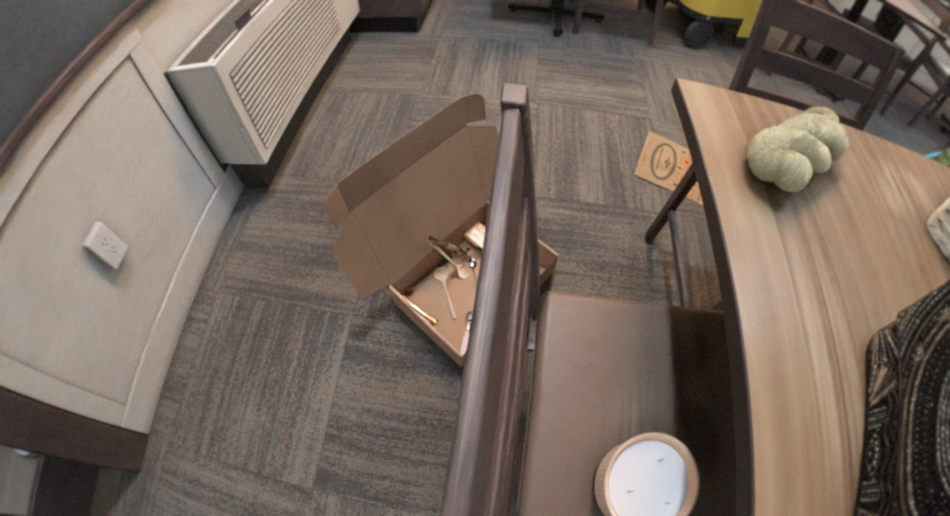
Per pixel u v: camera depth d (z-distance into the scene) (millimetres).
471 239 1240
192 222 1152
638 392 585
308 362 1083
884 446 239
